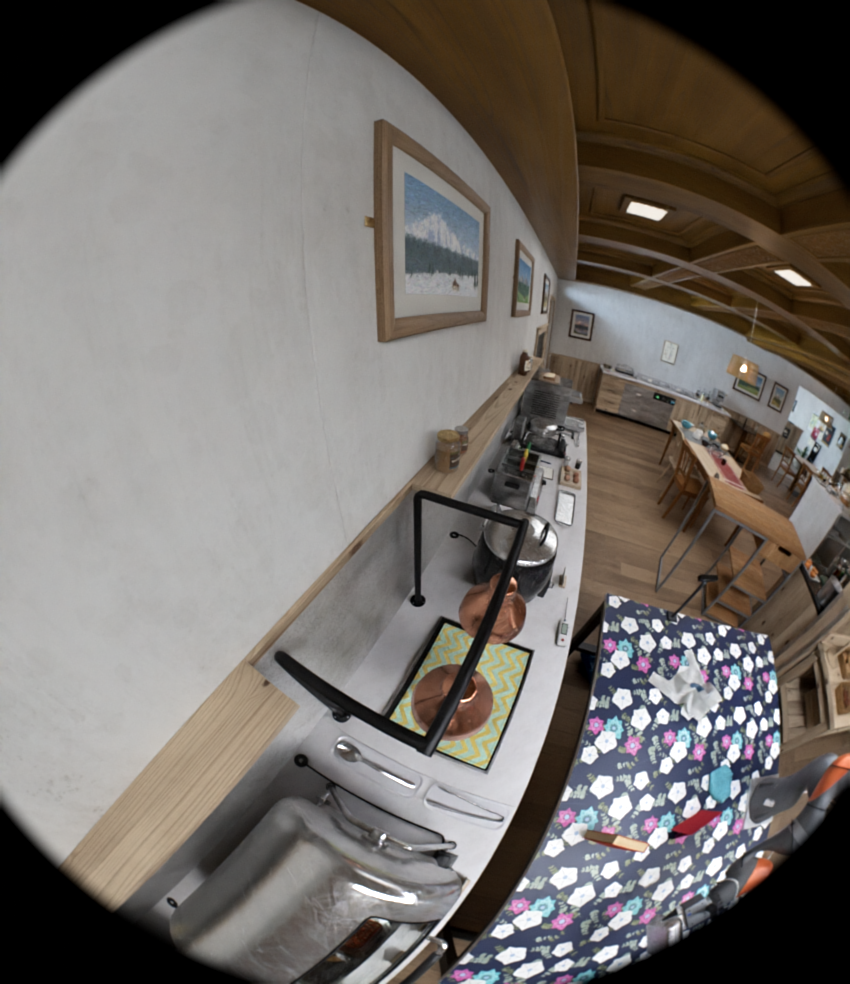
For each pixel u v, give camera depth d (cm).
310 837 23.5
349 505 64.6
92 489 18.3
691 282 222.2
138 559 24.5
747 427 363.6
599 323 476.3
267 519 43.8
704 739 52.0
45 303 7.9
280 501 45.6
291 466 45.9
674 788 41.1
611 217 148.3
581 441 232.0
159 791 17.5
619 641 102.1
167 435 25.7
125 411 20.2
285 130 17.7
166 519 27.7
